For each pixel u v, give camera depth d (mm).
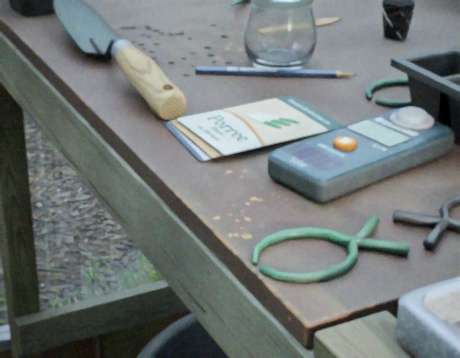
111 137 782
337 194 664
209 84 874
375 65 930
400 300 509
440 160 734
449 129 732
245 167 716
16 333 1458
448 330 479
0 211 1381
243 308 602
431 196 679
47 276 2043
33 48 957
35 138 2689
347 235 610
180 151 740
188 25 1037
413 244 617
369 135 714
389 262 596
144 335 1737
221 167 715
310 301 555
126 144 752
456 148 755
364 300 557
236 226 634
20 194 1370
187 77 890
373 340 521
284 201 668
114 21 1045
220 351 1421
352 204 665
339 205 664
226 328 634
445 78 742
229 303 621
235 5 1111
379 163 683
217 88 865
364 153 686
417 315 494
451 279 523
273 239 610
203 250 644
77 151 871
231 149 726
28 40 980
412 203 669
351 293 563
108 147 790
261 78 891
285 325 558
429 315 491
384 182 698
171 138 762
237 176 702
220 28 1029
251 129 759
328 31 1027
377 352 512
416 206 665
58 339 1482
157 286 1540
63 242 2173
